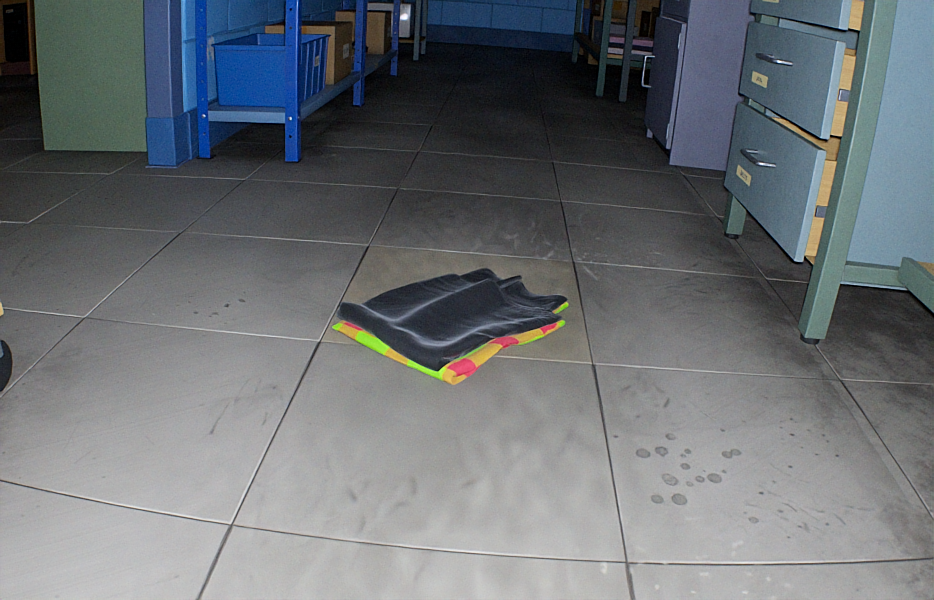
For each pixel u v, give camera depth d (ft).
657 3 15.297
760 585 2.167
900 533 2.378
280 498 2.435
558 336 3.704
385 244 4.717
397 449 2.755
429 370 3.219
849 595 2.107
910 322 4.166
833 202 3.500
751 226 5.678
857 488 2.635
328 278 4.169
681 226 5.509
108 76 6.359
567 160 7.162
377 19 10.677
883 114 3.361
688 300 4.228
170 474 2.481
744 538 2.375
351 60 9.397
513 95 10.754
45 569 1.965
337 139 7.388
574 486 2.617
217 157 6.540
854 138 3.295
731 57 6.881
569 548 2.316
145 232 4.675
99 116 6.530
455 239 4.886
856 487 2.641
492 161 6.899
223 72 6.363
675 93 7.089
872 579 2.170
